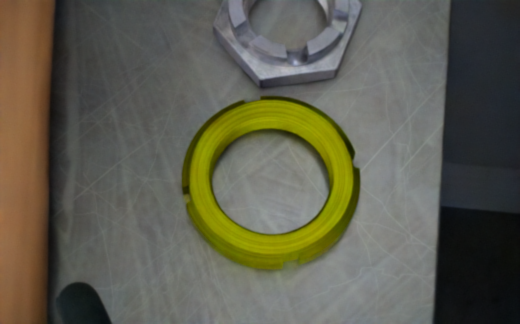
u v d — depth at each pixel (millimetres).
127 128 472
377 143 471
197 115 474
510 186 1340
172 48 482
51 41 462
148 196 463
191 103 475
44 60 456
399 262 457
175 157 468
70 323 372
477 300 1358
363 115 474
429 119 474
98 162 467
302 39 484
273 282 454
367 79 479
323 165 468
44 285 434
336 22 474
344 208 453
